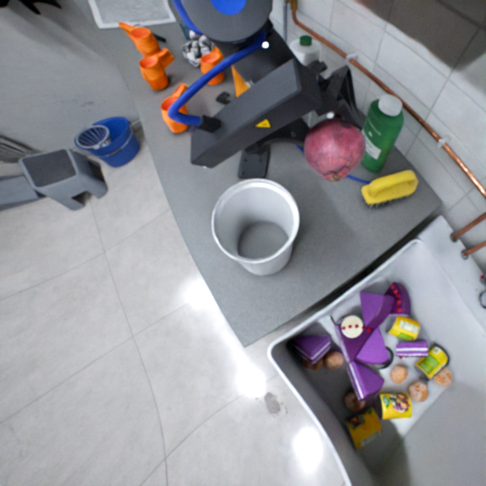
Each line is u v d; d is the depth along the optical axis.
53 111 1.438
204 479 1.033
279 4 0.800
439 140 0.551
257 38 0.180
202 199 0.635
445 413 0.682
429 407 0.736
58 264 1.370
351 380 0.739
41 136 1.506
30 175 1.372
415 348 0.738
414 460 0.632
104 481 1.040
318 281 0.573
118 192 1.599
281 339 0.552
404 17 0.465
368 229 0.629
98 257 1.401
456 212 0.655
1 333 1.236
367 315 0.797
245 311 0.535
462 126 0.501
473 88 0.429
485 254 0.614
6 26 1.201
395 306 0.784
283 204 0.499
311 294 0.560
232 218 0.517
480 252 0.629
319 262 0.590
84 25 1.255
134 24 0.956
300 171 0.682
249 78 0.223
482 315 0.587
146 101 0.776
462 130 0.507
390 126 0.528
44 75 1.323
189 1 0.128
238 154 0.694
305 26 0.721
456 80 0.450
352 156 0.281
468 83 0.432
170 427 1.088
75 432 1.090
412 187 0.643
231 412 1.126
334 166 0.282
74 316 1.260
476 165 0.519
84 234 1.456
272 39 0.204
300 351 0.747
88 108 1.501
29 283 1.326
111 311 1.279
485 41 0.375
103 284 1.337
